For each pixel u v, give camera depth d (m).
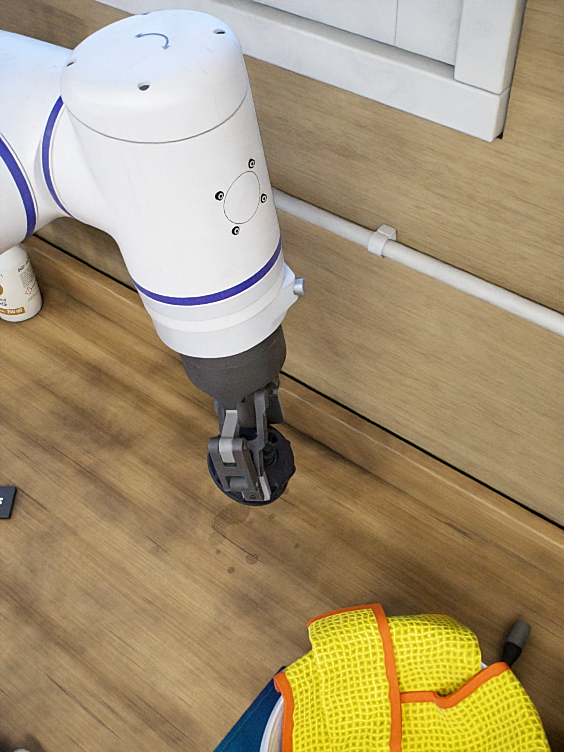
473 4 0.573
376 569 0.896
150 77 0.431
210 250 0.496
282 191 0.815
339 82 0.686
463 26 0.587
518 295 0.705
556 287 0.690
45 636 0.860
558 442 0.797
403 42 0.642
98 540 0.932
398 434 0.952
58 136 0.503
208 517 0.947
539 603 0.864
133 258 0.515
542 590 0.873
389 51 0.652
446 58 0.627
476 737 0.622
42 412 1.057
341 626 0.637
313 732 0.634
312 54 0.686
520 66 0.593
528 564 0.891
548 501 0.858
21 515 0.957
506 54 0.581
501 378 0.794
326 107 0.728
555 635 0.841
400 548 0.912
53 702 0.814
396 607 0.867
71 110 0.451
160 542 0.927
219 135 0.453
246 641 0.848
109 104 0.431
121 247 0.521
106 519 0.950
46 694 0.820
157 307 0.541
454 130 0.660
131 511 0.956
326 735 0.638
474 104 0.619
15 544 0.932
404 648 0.635
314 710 0.631
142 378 1.089
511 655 0.814
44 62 0.531
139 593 0.888
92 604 0.881
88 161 0.476
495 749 0.606
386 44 0.659
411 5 0.619
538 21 0.566
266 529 0.934
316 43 0.677
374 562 0.902
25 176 0.515
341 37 0.669
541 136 0.616
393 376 0.895
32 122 0.512
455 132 0.661
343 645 0.628
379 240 0.756
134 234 0.494
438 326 0.805
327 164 0.768
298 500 0.957
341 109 0.719
